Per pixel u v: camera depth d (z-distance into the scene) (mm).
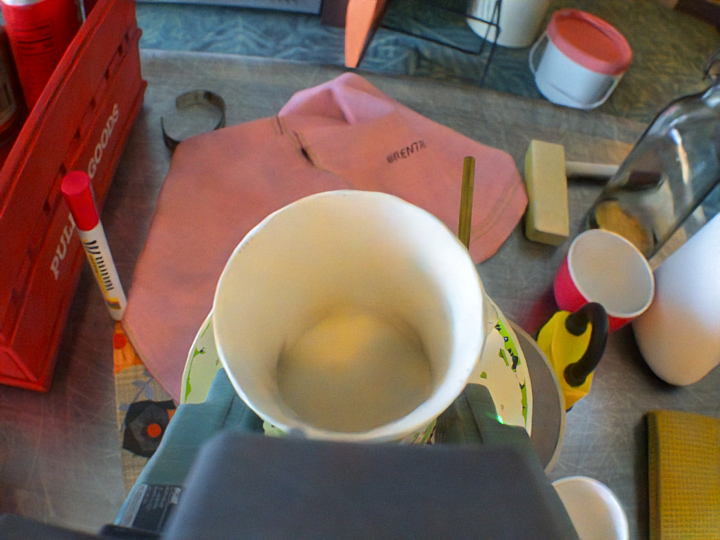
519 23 2095
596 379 421
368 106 467
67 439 329
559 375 365
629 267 433
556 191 477
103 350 365
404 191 465
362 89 521
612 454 391
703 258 361
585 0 2596
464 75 2045
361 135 445
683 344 388
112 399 349
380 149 453
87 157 367
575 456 386
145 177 443
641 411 413
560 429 283
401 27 2137
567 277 405
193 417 114
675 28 2694
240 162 421
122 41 391
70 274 362
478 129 538
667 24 2693
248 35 1961
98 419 340
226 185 413
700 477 370
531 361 300
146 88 494
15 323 280
